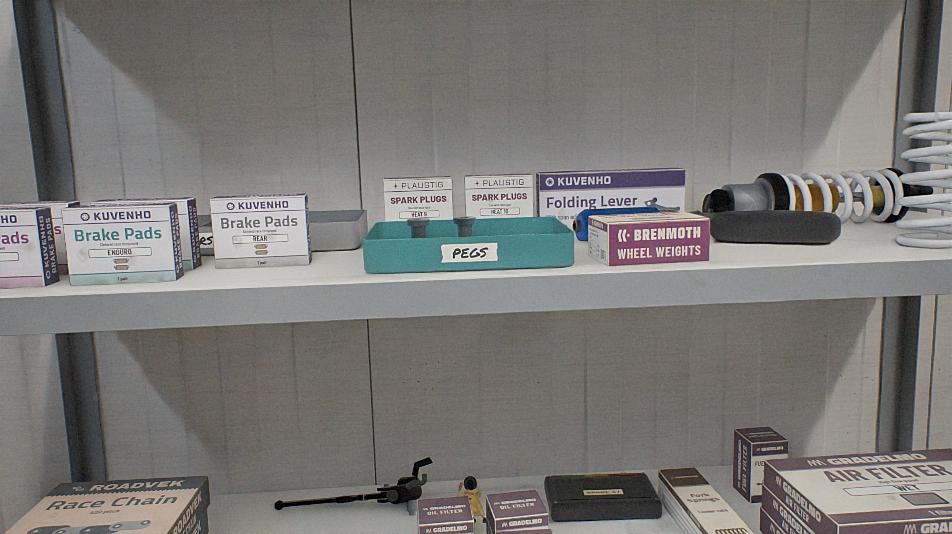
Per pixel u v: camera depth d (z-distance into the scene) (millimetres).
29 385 1301
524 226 1065
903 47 1304
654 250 903
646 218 921
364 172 1280
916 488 1051
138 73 1231
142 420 1324
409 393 1348
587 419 1378
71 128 1238
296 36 1239
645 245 901
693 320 1364
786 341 1381
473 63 1267
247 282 868
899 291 899
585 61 1277
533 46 1267
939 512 987
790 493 1074
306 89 1253
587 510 1207
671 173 1191
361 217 1121
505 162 1295
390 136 1274
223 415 1332
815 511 1012
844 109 1321
